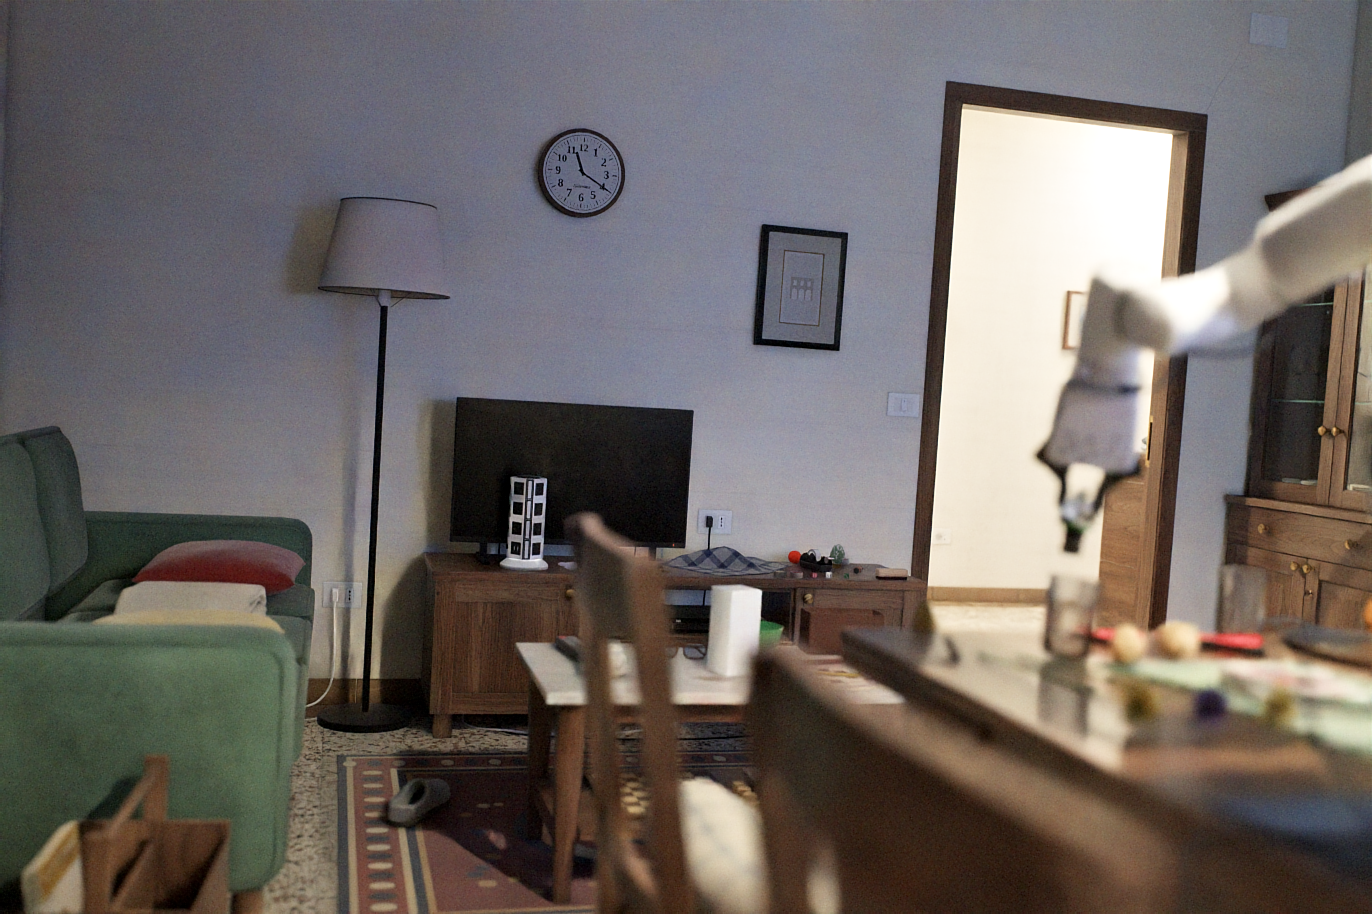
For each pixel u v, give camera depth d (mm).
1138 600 5016
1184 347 1433
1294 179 4972
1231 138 4891
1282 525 4688
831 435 4572
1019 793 538
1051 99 4683
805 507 4567
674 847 1180
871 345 4586
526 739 3938
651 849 1191
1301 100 4956
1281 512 4696
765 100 4426
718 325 4440
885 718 640
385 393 4178
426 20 4128
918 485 4660
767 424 4510
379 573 4213
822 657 3152
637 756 3813
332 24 4058
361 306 4140
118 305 3960
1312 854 969
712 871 1418
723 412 4467
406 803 3211
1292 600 4623
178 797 2264
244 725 2286
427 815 3183
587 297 4320
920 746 597
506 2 4186
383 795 3327
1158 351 1430
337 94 4076
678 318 4403
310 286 4097
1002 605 7136
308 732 3871
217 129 3995
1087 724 1326
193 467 4047
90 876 1817
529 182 4245
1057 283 7188
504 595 3873
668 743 1172
